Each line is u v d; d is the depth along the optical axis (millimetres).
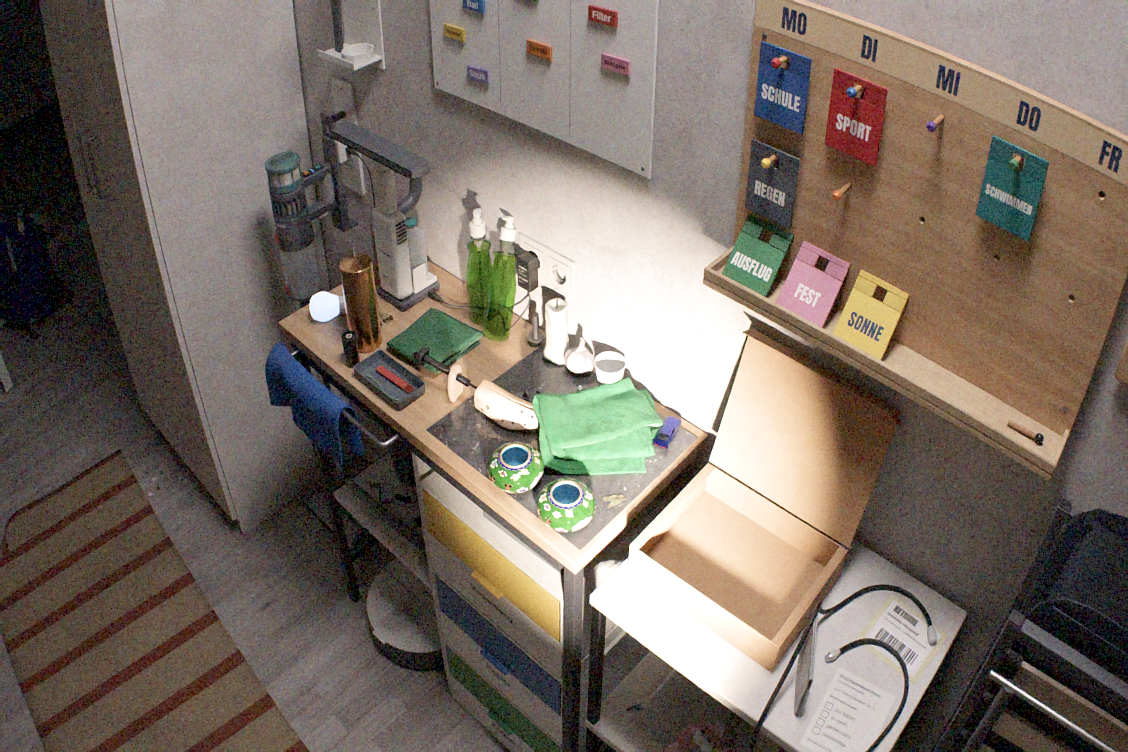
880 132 1082
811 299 1247
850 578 1407
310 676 2246
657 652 1329
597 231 1621
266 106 2085
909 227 1131
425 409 1687
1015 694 927
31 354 3262
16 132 4875
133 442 2890
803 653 1250
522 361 1787
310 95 2142
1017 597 1142
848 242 1216
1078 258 957
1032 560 1106
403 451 2122
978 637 1355
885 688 1246
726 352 1521
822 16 1082
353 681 2241
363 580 2492
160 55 1790
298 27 2048
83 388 3103
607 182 1547
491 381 1746
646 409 1640
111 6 1638
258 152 2124
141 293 2260
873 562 1430
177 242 2037
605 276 1659
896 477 1359
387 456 2286
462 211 1891
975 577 1313
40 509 2632
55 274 3451
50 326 3404
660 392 1690
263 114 2088
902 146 1085
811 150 1193
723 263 1357
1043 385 1067
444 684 2244
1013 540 1229
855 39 1063
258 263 2266
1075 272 968
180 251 2054
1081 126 882
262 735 2098
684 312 1552
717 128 1325
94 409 3015
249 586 2459
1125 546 957
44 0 1989
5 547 2494
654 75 1348
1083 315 981
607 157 1498
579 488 1468
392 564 2424
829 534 1391
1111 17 811
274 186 1957
